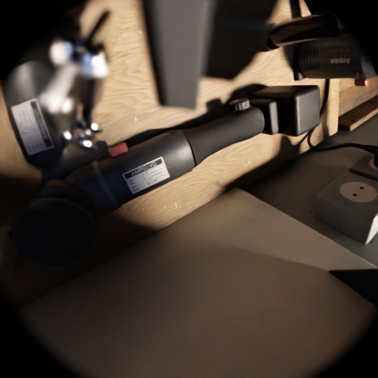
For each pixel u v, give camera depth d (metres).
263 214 0.301
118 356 0.183
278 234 0.262
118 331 0.208
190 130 0.247
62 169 0.234
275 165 0.419
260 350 0.160
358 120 0.500
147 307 0.225
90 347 0.197
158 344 0.187
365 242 0.233
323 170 0.397
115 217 0.292
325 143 0.487
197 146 0.240
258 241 0.262
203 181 0.344
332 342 0.145
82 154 0.239
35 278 0.263
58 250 0.176
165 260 0.279
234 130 0.260
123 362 0.177
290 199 0.355
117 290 0.257
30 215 0.154
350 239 0.253
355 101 0.578
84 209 0.175
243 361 0.156
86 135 0.055
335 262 0.206
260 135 0.367
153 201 0.312
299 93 0.243
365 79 0.273
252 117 0.263
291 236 0.253
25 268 0.251
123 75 0.227
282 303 0.189
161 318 0.210
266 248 0.250
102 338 0.204
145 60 0.232
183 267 0.261
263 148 0.383
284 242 0.249
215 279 0.234
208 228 0.309
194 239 0.298
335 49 0.263
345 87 0.525
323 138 0.471
